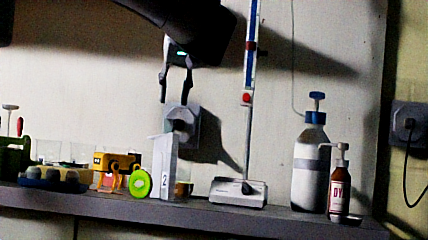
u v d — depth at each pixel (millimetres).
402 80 2666
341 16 2665
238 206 2363
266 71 2692
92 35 2754
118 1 1751
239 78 2701
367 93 2656
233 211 2095
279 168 2688
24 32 2779
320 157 2425
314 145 2423
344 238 1994
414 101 2662
